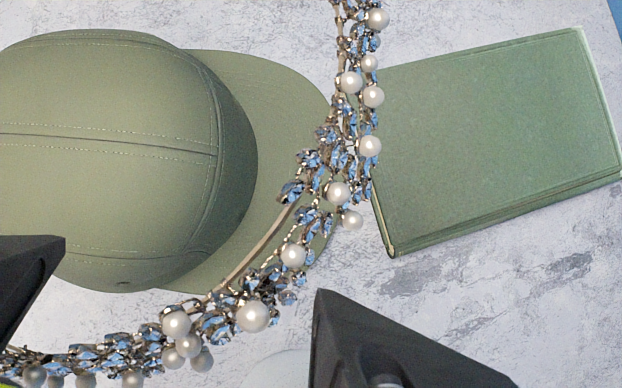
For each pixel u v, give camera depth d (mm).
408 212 361
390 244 372
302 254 124
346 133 130
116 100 263
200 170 280
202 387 355
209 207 293
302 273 138
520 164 376
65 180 257
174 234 283
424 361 90
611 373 403
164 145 268
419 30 391
